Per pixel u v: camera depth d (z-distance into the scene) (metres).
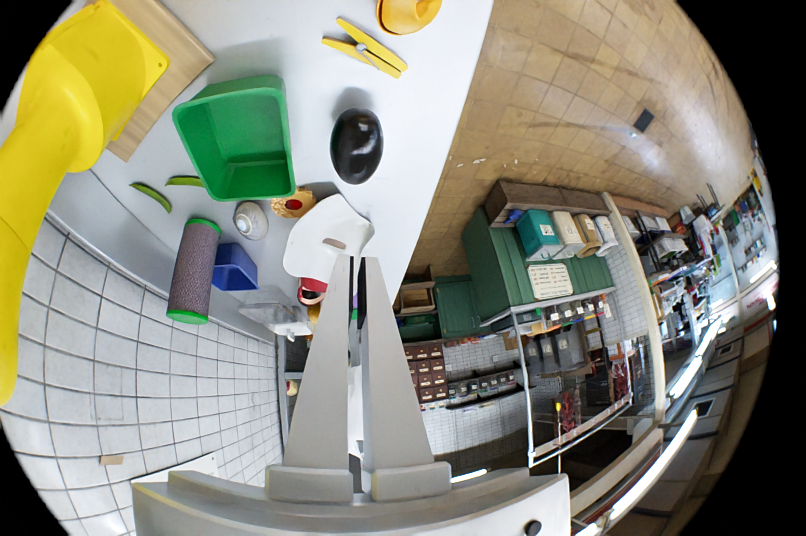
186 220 0.327
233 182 0.246
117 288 0.262
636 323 1.291
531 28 0.557
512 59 0.732
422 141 0.258
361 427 0.889
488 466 2.405
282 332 0.843
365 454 0.078
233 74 0.152
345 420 0.073
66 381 0.117
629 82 0.592
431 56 0.162
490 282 1.747
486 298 1.820
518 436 2.621
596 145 1.124
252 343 0.827
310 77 0.174
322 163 0.277
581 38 0.503
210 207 0.313
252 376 0.777
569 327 2.165
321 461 0.063
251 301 0.723
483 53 0.731
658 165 1.110
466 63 0.166
